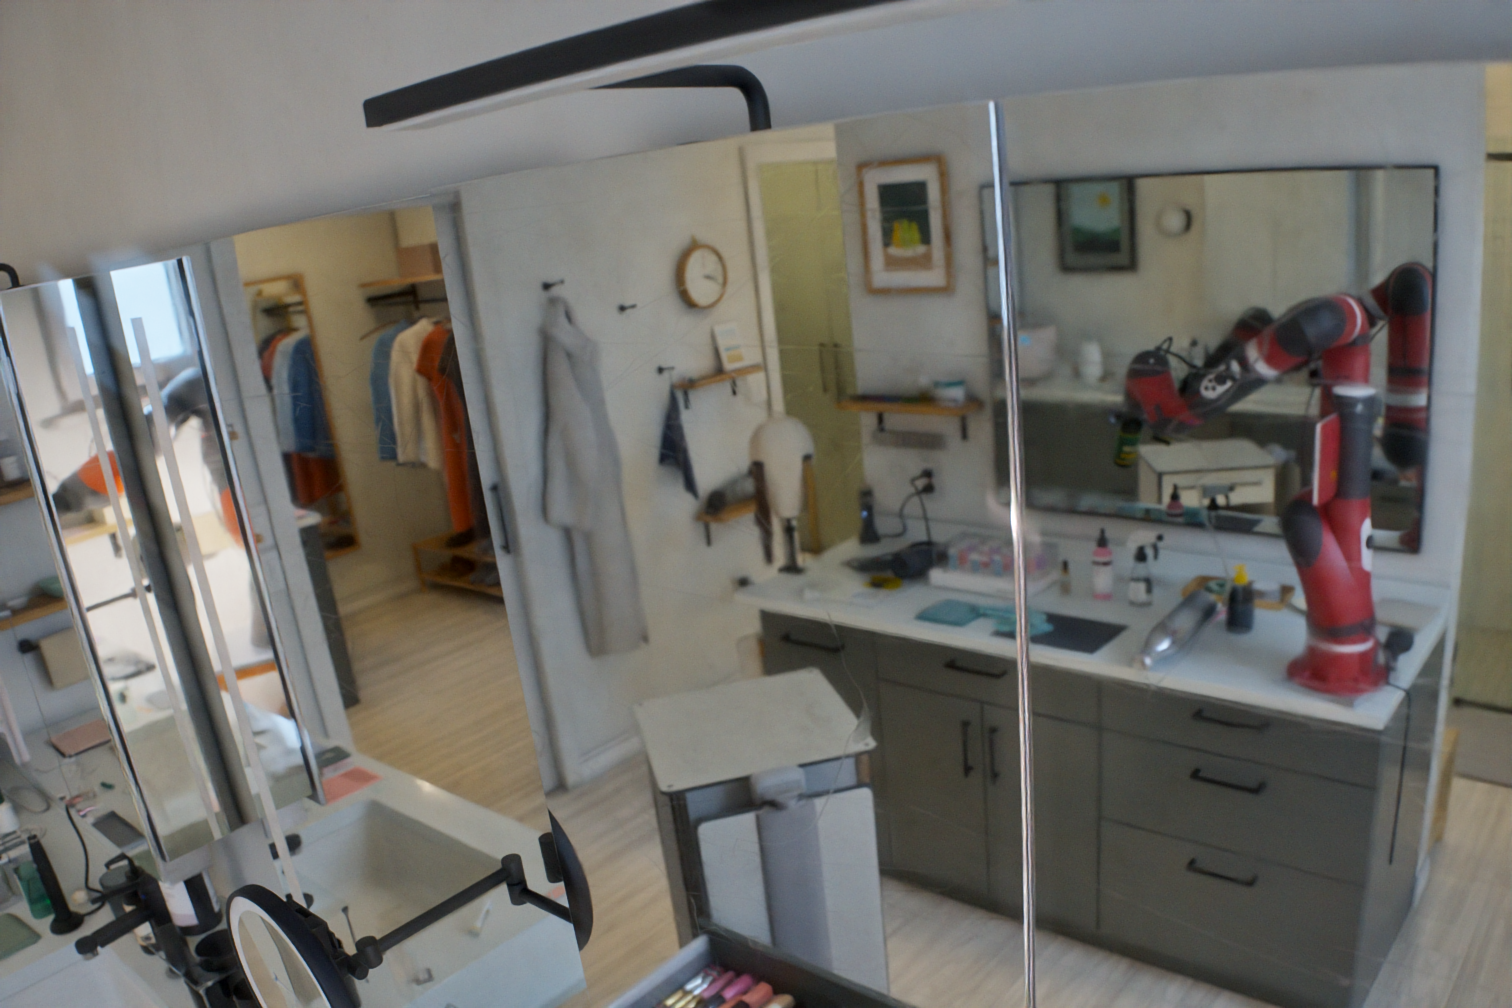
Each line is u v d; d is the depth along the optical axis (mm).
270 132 909
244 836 1547
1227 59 442
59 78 1159
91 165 1168
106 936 1611
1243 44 436
